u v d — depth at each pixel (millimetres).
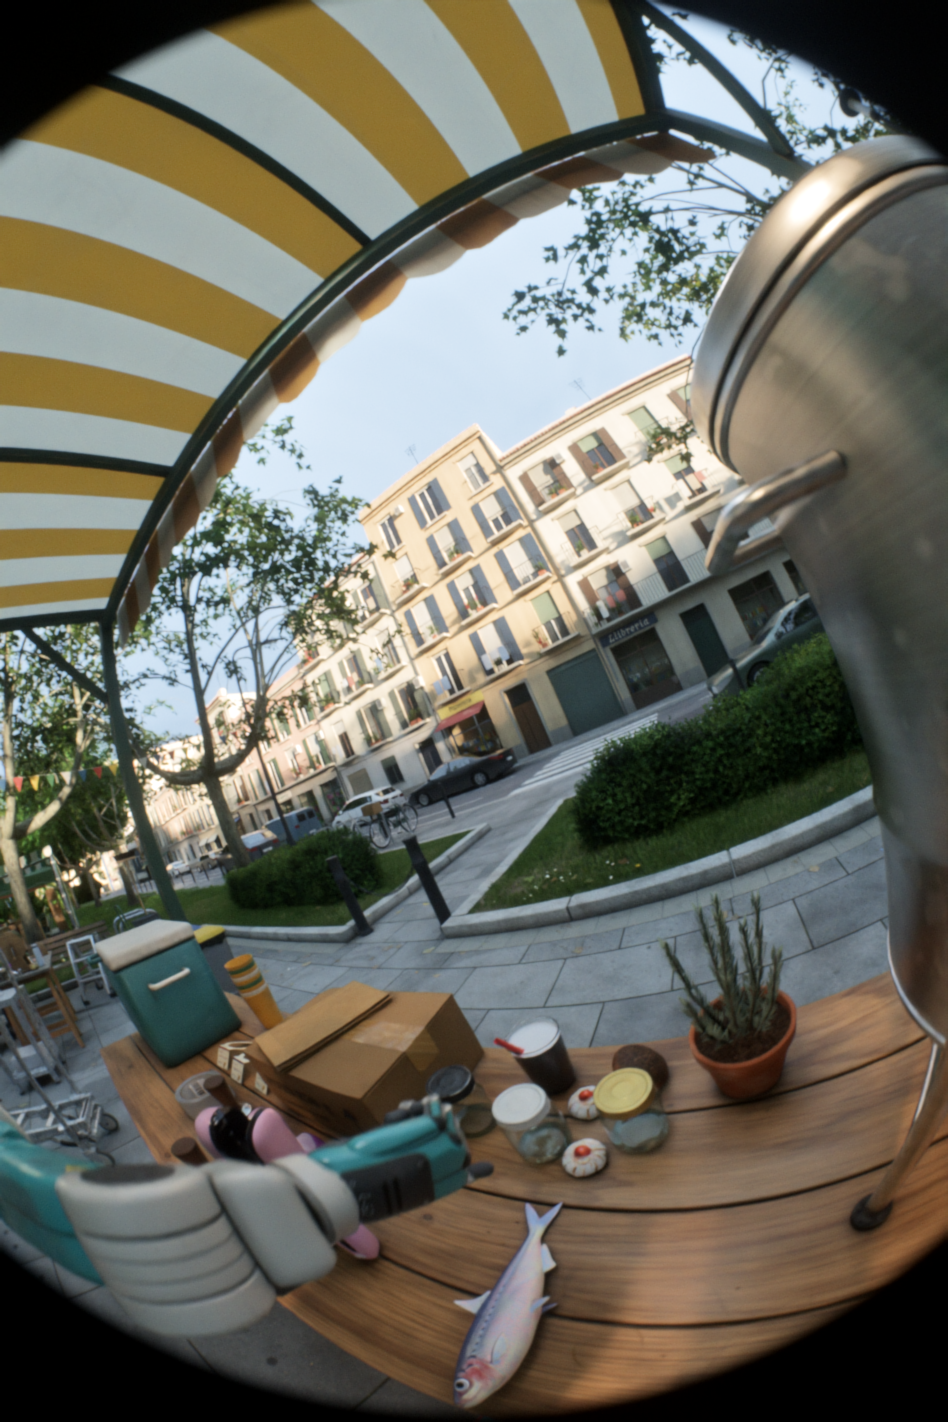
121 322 417
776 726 2269
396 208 474
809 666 2138
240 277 499
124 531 1070
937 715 78
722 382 119
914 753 95
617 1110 219
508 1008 1588
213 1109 165
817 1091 159
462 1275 97
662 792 2668
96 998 2559
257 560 5618
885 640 99
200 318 549
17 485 565
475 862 4577
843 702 2005
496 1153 264
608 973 1558
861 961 743
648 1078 242
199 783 7927
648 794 2726
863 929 858
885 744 116
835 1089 146
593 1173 198
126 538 1109
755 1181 107
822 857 1428
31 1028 1566
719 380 114
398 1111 129
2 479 504
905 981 95
